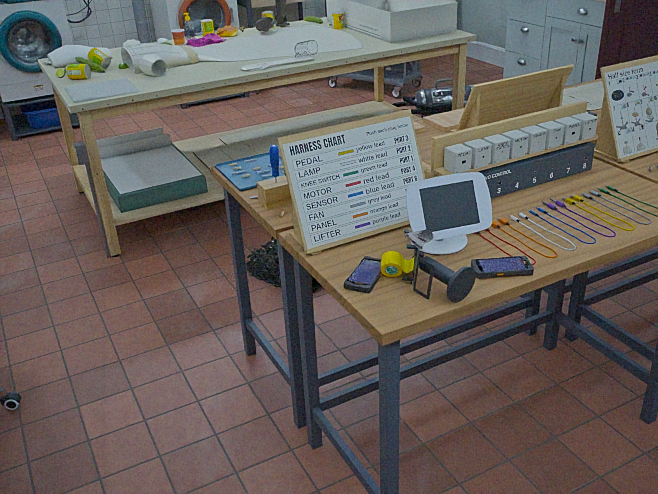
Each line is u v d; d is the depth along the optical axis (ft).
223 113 19.167
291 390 8.194
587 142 7.738
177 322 10.435
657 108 8.194
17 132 18.117
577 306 9.334
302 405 8.226
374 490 6.718
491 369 9.177
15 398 8.838
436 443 8.063
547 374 9.042
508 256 6.242
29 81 17.567
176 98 11.624
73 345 10.038
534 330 9.766
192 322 10.418
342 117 16.308
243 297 9.188
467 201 6.181
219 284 11.332
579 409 8.452
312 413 7.797
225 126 18.192
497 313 9.264
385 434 6.007
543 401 8.602
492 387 8.867
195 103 20.089
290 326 7.629
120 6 19.820
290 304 7.499
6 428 8.587
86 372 9.483
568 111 7.613
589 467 7.659
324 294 10.944
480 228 6.203
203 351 9.783
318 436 8.002
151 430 8.449
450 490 7.458
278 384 9.095
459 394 8.778
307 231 6.403
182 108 19.633
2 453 8.218
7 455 8.186
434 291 5.792
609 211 6.929
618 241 6.394
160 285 11.383
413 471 7.710
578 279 9.150
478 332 9.899
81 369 9.545
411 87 20.557
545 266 6.065
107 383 9.260
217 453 8.072
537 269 6.027
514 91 7.829
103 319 10.592
